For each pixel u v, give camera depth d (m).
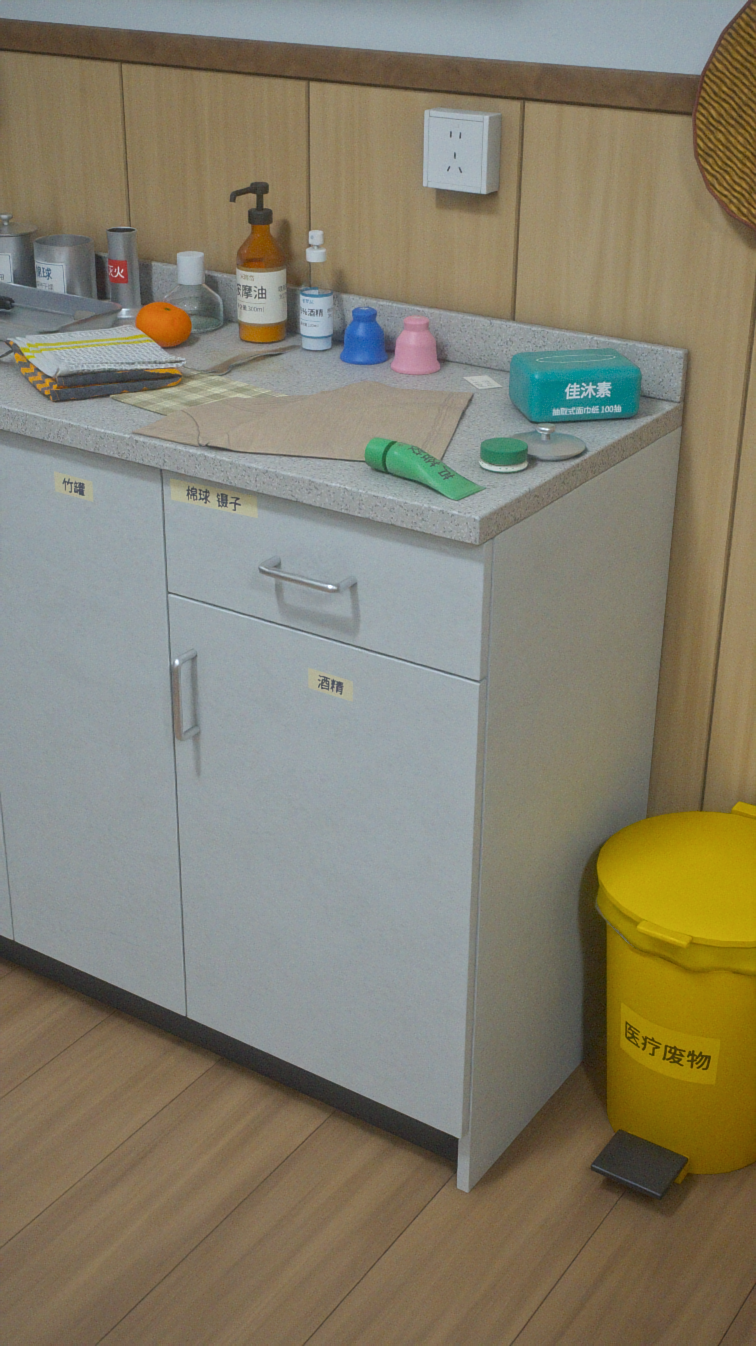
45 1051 2.212
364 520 1.692
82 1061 2.194
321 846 1.890
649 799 2.177
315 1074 2.115
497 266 2.023
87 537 1.921
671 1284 1.865
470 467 1.726
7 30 2.307
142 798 2.029
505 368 2.046
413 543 1.668
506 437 1.817
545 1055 2.089
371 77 2.024
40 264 2.279
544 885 1.953
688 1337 1.799
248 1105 2.120
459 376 2.029
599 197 1.920
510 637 1.716
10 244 2.316
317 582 1.710
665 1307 1.835
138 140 2.254
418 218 2.060
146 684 1.954
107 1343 1.783
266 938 1.996
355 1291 1.850
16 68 2.326
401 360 2.037
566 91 1.894
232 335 2.190
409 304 2.099
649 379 1.946
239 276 2.129
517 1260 1.893
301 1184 1.996
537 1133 2.080
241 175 2.182
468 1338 1.794
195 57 2.153
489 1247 1.910
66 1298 1.838
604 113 1.882
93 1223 1.937
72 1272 1.871
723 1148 2.000
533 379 1.834
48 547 1.963
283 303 2.146
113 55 2.224
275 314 2.140
